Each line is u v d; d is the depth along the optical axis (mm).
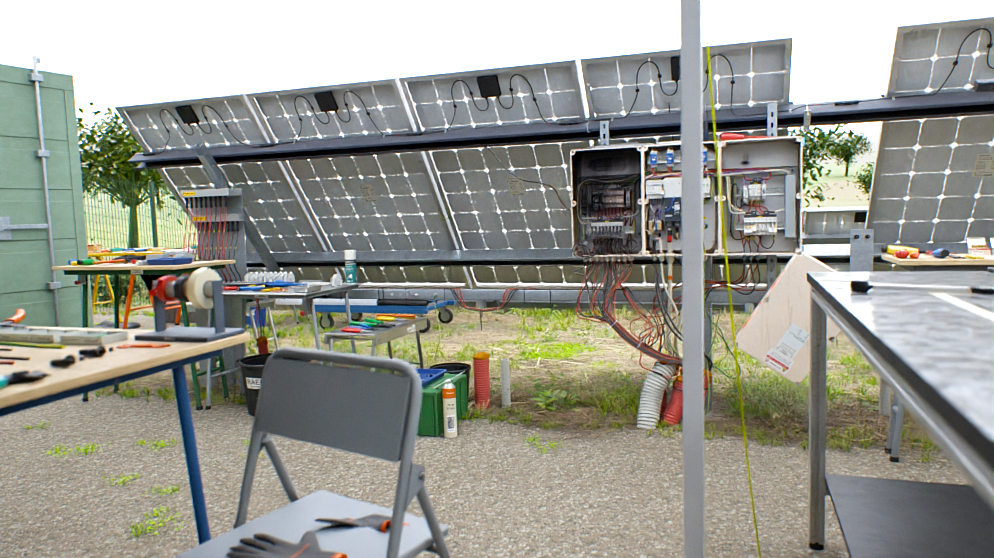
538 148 3986
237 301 4655
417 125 4021
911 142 3445
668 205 3373
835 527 2327
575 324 6802
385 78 3858
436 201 4404
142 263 3995
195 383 4048
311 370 1418
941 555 1656
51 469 3125
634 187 3552
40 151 5237
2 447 3465
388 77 3858
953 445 733
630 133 3670
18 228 5125
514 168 4126
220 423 3769
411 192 4452
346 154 4175
